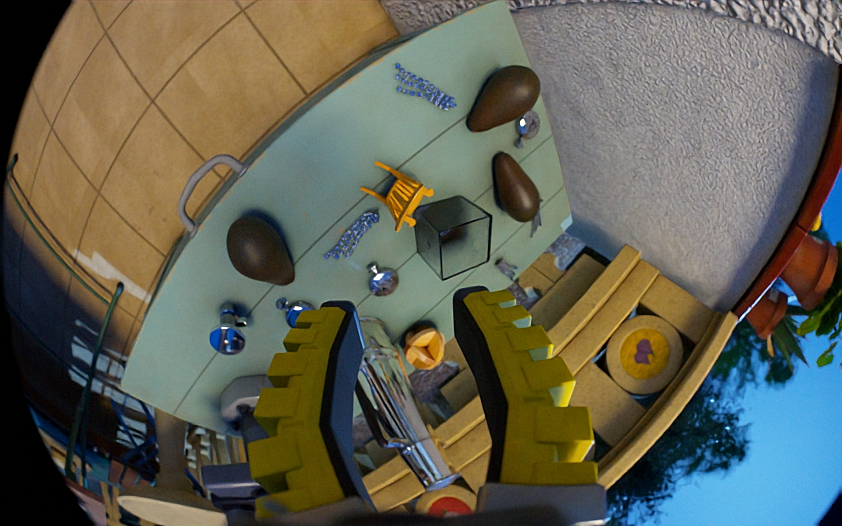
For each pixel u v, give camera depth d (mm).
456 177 402
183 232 585
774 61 107
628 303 513
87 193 297
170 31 299
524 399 55
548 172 504
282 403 51
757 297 294
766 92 141
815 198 130
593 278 601
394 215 290
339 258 363
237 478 214
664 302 484
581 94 412
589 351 497
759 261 278
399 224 270
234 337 257
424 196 390
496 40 319
